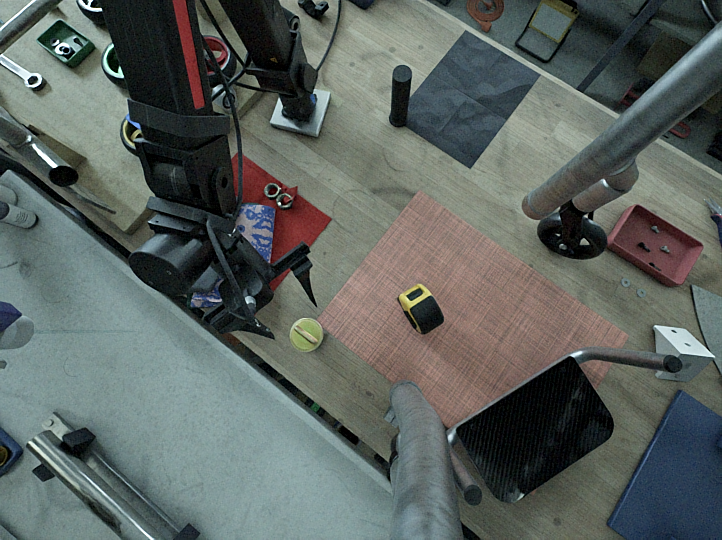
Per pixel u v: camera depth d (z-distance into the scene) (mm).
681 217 560
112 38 242
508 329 523
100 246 554
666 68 1640
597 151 259
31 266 547
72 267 547
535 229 557
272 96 610
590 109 602
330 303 532
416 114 601
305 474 484
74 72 600
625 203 566
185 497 478
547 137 591
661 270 539
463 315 527
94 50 609
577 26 1713
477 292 535
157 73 252
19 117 477
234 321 411
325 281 541
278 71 437
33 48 610
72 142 572
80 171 561
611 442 491
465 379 508
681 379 501
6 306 315
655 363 373
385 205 567
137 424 498
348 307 530
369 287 537
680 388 506
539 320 525
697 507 467
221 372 513
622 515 465
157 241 312
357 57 626
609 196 370
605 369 510
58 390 508
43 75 599
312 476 483
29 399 506
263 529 470
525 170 579
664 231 552
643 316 528
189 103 272
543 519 471
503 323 525
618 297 534
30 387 509
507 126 596
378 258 546
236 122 359
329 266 546
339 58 626
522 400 479
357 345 519
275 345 520
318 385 508
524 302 531
